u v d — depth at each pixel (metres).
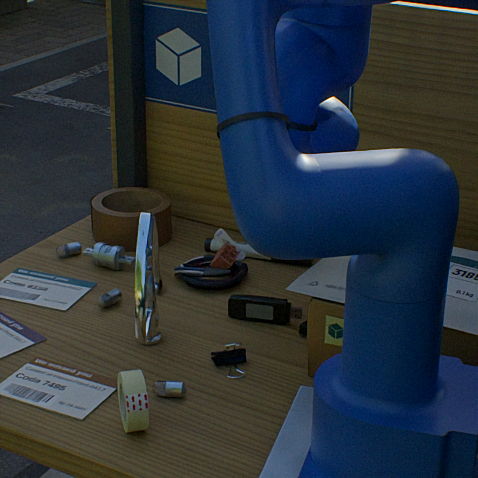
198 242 1.366
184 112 1.371
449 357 0.948
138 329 1.059
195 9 1.308
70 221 3.670
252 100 0.782
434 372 0.874
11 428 0.989
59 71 5.381
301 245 0.791
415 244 0.810
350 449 0.871
